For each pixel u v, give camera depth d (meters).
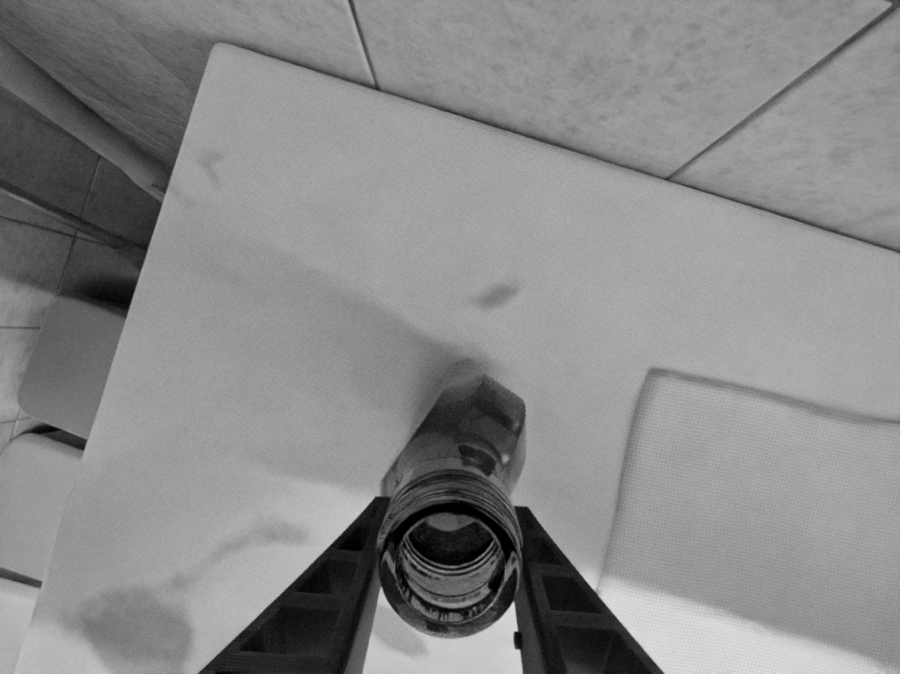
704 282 0.218
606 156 0.225
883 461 0.215
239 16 0.205
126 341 0.223
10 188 0.512
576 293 0.219
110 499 0.223
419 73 0.204
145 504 0.223
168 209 0.222
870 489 0.215
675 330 0.218
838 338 0.217
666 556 0.217
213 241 0.222
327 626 0.059
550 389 0.219
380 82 0.223
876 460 0.215
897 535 0.215
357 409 0.221
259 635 0.054
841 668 0.216
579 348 0.219
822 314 0.217
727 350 0.218
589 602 0.063
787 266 0.217
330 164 0.221
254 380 0.222
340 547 0.072
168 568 0.222
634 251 0.218
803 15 0.119
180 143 0.484
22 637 0.678
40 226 0.668
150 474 0.223
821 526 0.216
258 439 0.222
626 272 0.218
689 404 0.217
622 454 0.218
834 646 0.216
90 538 0.223
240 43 0.229
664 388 0.217
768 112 0.159
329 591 0.071
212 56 0.223
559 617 0.059
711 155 0.196
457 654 0.220
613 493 0.219
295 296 0.221
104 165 0.739
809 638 0.216
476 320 0.220
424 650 0.220
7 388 0.695
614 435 0.219
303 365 0.221
